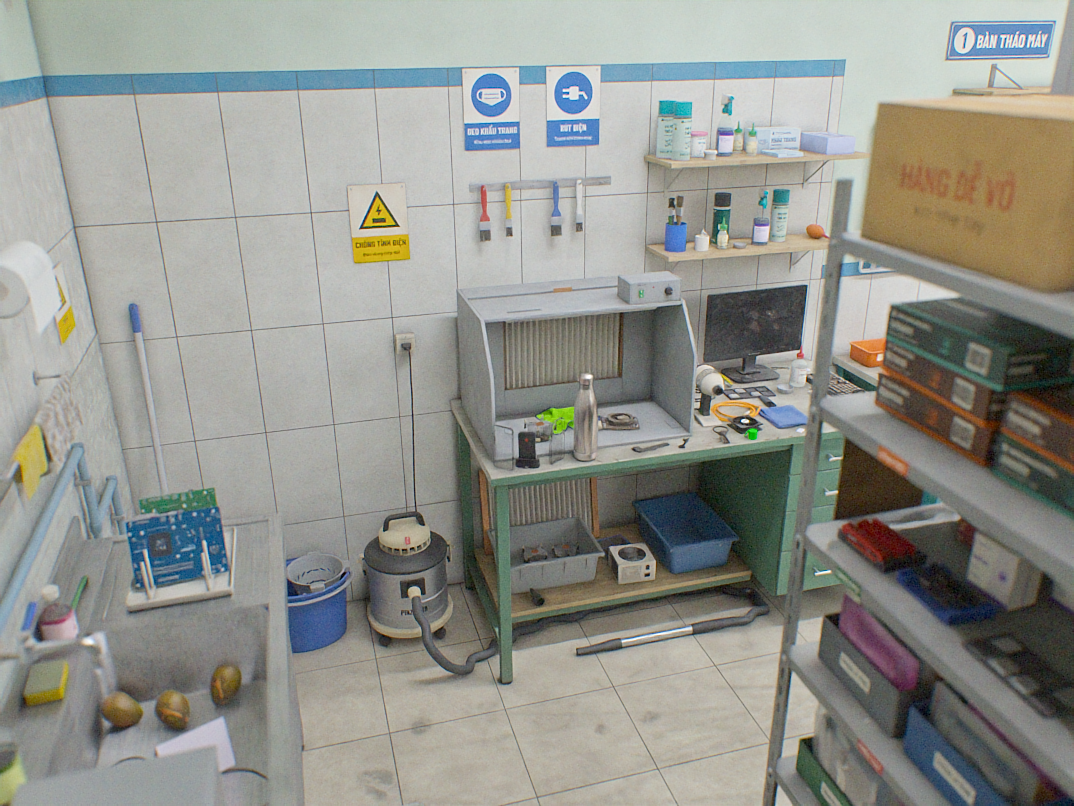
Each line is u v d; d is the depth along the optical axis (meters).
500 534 2.920
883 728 1.782
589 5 3.035
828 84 3.385
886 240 1.557
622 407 3.304
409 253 3.176
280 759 1.705
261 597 2.203
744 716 3.001
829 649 1.943
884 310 3.845
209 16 2.736
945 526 1.903
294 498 3.408
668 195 3.369
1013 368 1.436
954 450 1.565
